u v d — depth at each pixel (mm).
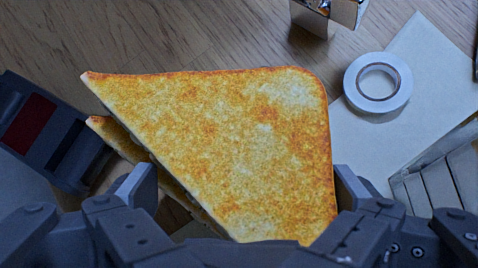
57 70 360
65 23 371
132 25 355
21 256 103
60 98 343
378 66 291
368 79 296
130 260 82
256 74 168
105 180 324
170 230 302
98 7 367
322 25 292
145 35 349
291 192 149
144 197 149
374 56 291
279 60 316
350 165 284
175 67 335
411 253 118
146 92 169
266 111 161
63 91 354
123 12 360
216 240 106
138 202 141
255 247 101
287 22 323
